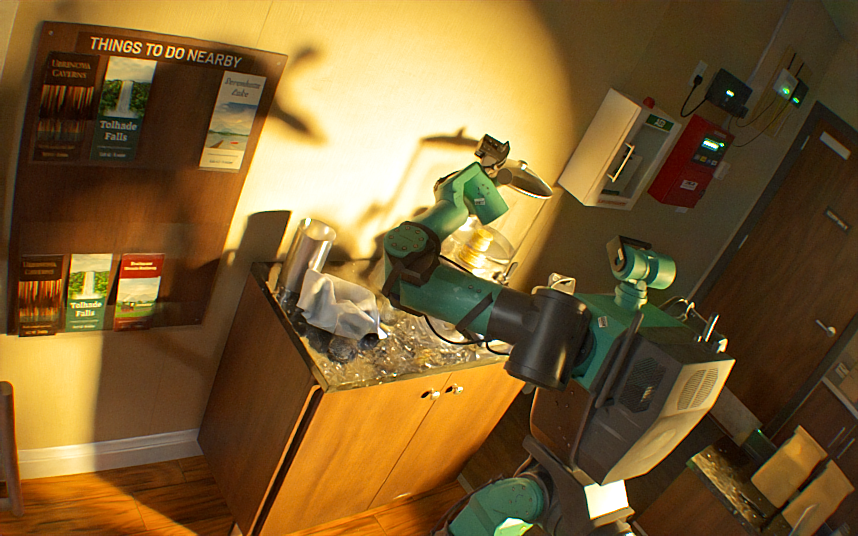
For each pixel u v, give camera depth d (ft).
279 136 4.933
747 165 10.809
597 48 6.383
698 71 7.760
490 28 5.414
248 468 5.760
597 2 5.923
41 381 4.983
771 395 11.856
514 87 6.082
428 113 5.681
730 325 12.594
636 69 7.004
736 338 12.488
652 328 3.534
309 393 4.899
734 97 8.277
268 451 5.441
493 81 5.870
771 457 6.114
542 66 6.105
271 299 5.298
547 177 7.382
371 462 6.167
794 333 11.499
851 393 9.276
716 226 11.732
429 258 3.496
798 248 11.417
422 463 6.903
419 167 6.072
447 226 3.886
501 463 9.064
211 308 5.692
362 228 6.171
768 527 5.463
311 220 5.435
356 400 5.236
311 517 6.258
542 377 3.176
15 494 2.448
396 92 5.315
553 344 3.211
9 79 3.318
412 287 3.456
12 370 4.706
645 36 6.698
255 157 4.929
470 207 4.223
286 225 5.585
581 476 3.815
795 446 5.739
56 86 3.504
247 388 5.688
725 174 10.430
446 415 6.421
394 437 6.084
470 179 4.096
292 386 5.084
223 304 5.749
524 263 8.342
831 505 5.263
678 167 8.658
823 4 8.841
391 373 5.121
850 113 10.294
